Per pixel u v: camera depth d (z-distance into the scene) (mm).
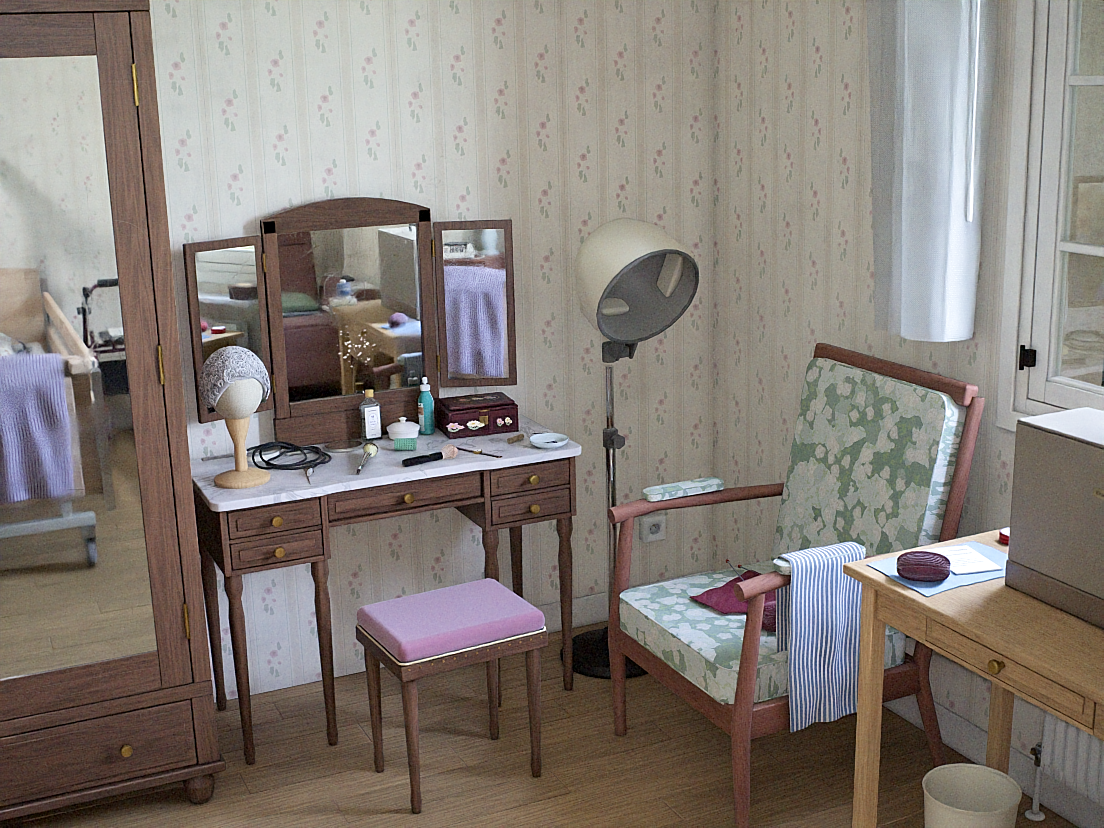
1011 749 3351
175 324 3070
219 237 3660
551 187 4055
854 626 3133
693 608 3425
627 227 3702
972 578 2758
